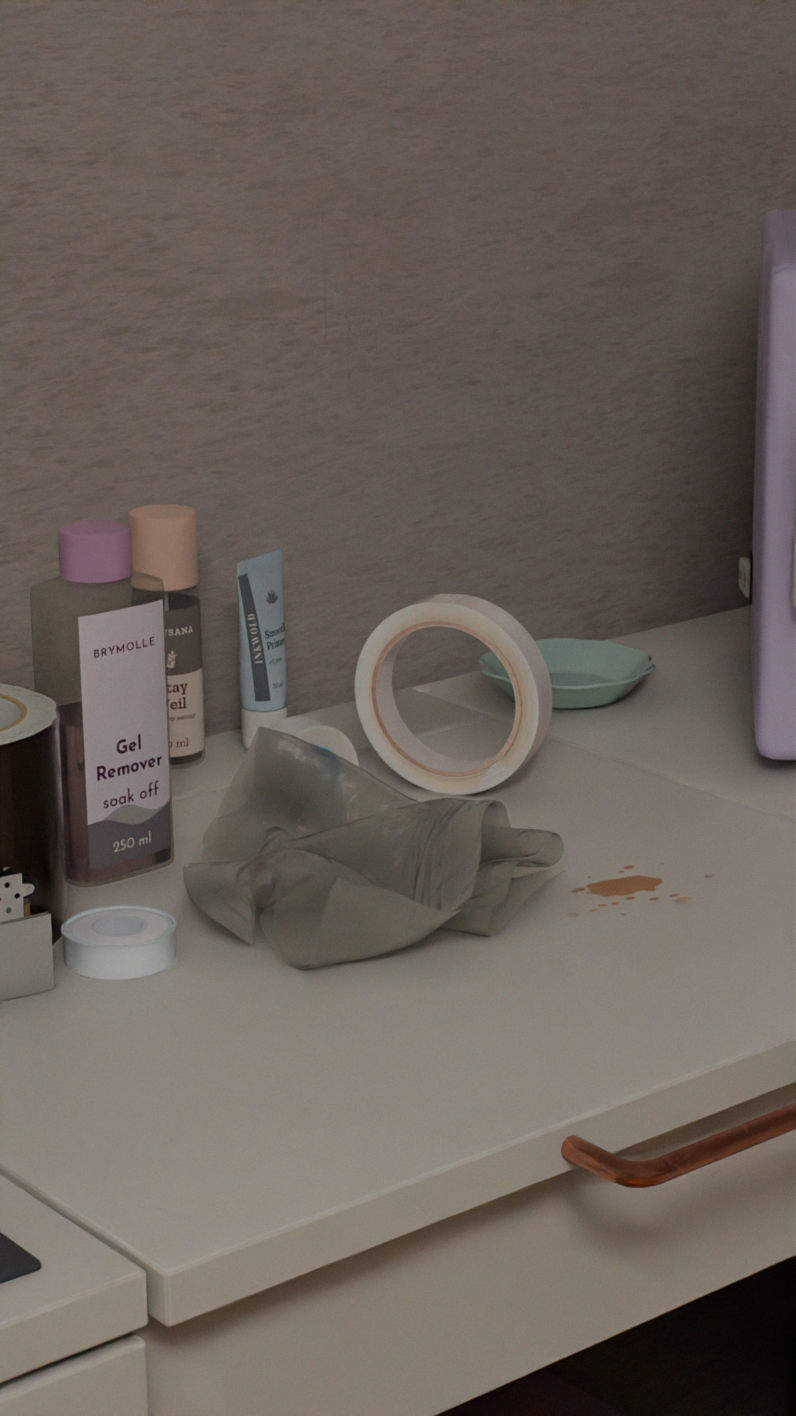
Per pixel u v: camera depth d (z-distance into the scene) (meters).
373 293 1.559
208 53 1.455
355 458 1.577
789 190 1.747
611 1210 1.125
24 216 1.408
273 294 1.516
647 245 1.682
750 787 1.434
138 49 1.428
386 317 1.568
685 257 1.704
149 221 1.455
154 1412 0.995
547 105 1.608
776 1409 2.017
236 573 1.542
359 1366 1.055
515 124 1.596
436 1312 1.074
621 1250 1.134
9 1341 0.924
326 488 1.569
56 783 1.227
